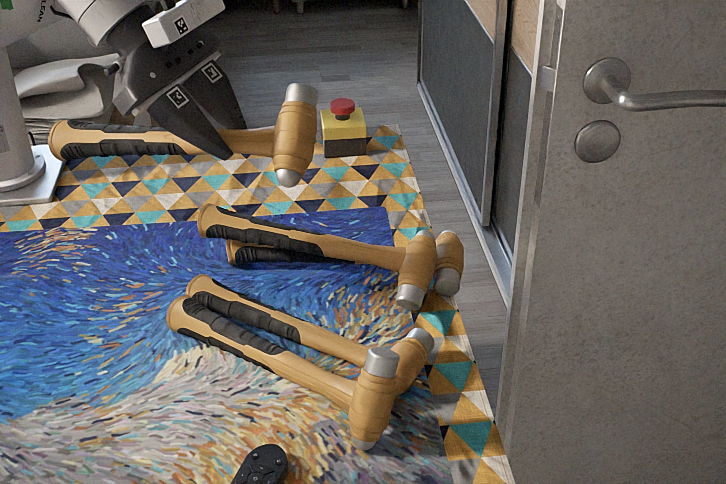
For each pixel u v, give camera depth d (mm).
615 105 901
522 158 2041
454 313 1027
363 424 822
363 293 1060
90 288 1075
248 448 852
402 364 894
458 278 1043
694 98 830
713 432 1228
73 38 2353
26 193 1253
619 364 1123
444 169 2838
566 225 983
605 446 1215
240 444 857
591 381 1135
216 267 1110
